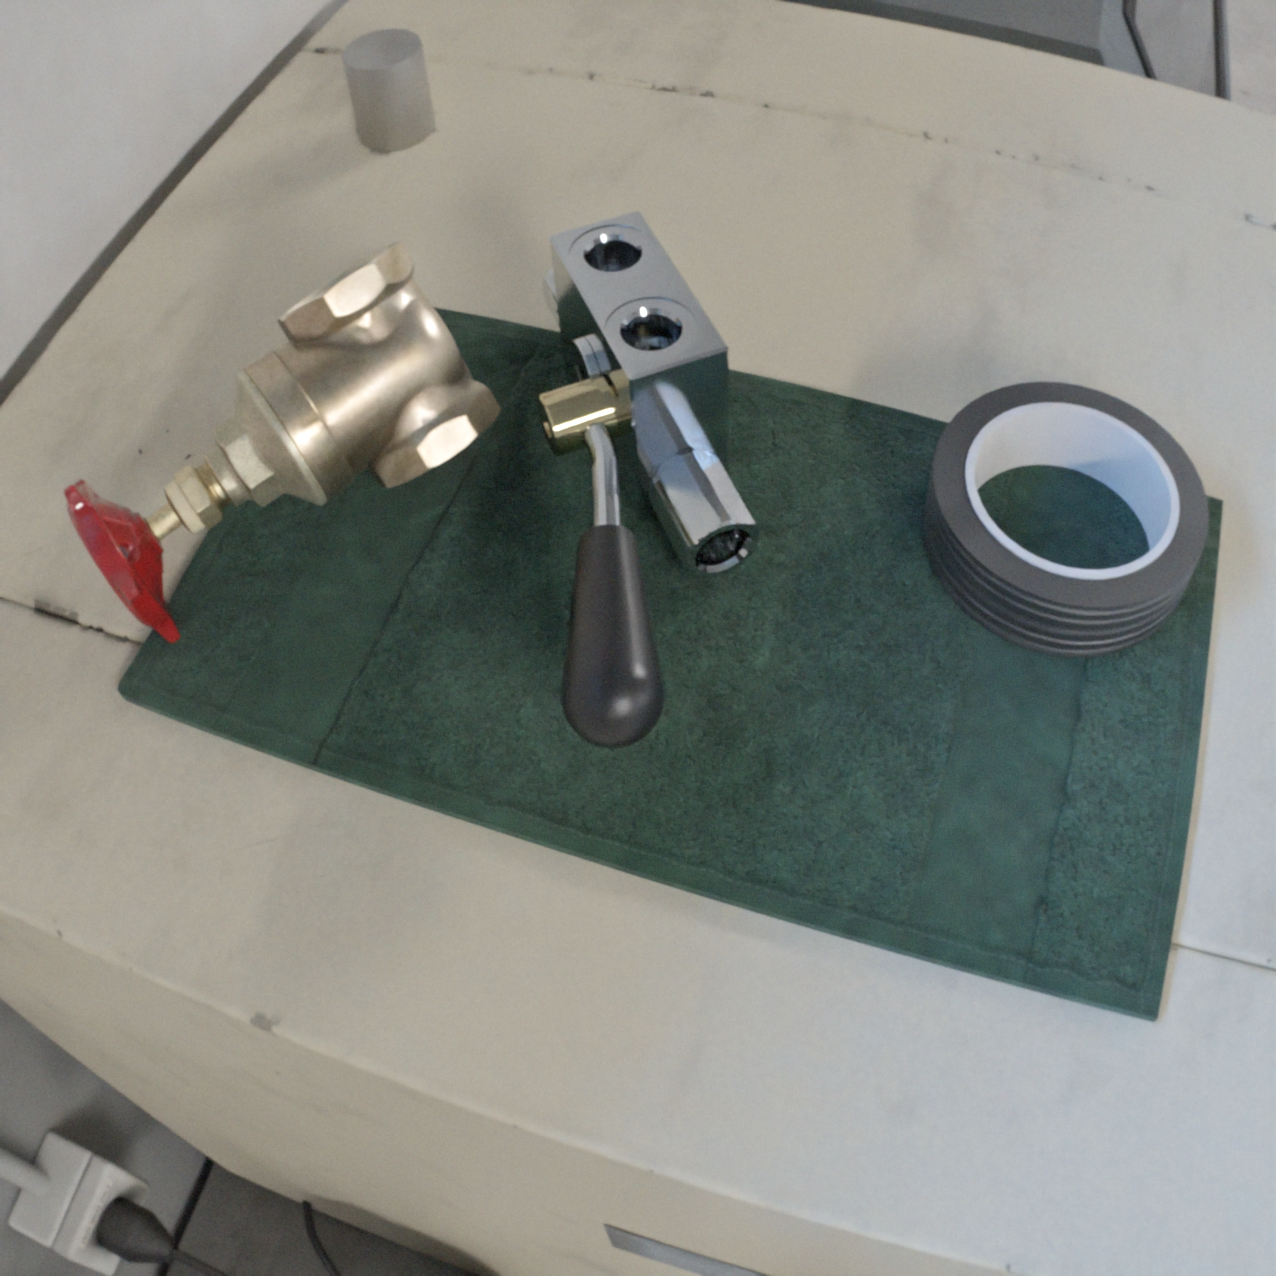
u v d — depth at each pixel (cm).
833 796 41.8
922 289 55.1
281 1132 60.0
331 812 42.9
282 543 48.6
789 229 57.6
